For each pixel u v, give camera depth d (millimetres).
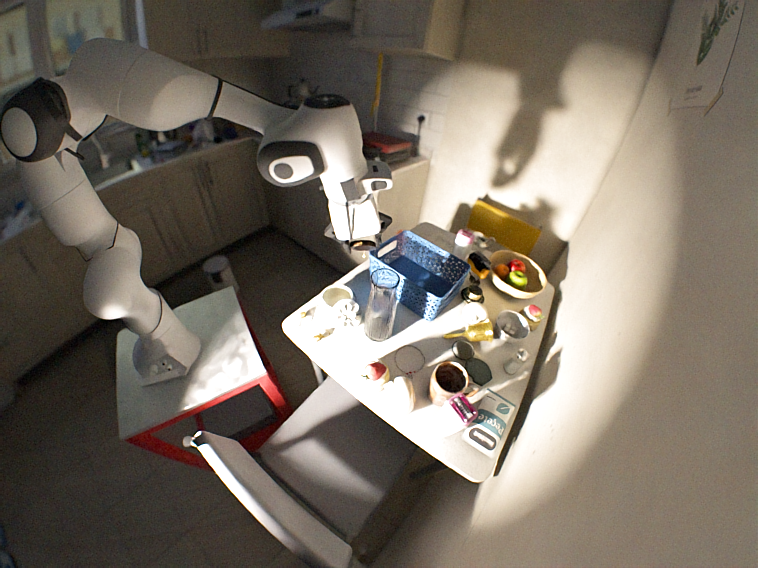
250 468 414
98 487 609
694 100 273
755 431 64
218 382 575
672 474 115
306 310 719
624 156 717
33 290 729
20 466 429
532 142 1071
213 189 1536
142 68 196
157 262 1404
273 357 1352
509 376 625
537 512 249
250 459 460
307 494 560
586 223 963
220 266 1449
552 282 1130
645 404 199
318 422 720
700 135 249
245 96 350
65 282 898
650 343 245
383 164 469
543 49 812
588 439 263
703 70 236
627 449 185
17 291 641
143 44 896
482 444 470
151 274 1398
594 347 402
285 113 389
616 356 313
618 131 805
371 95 1451
